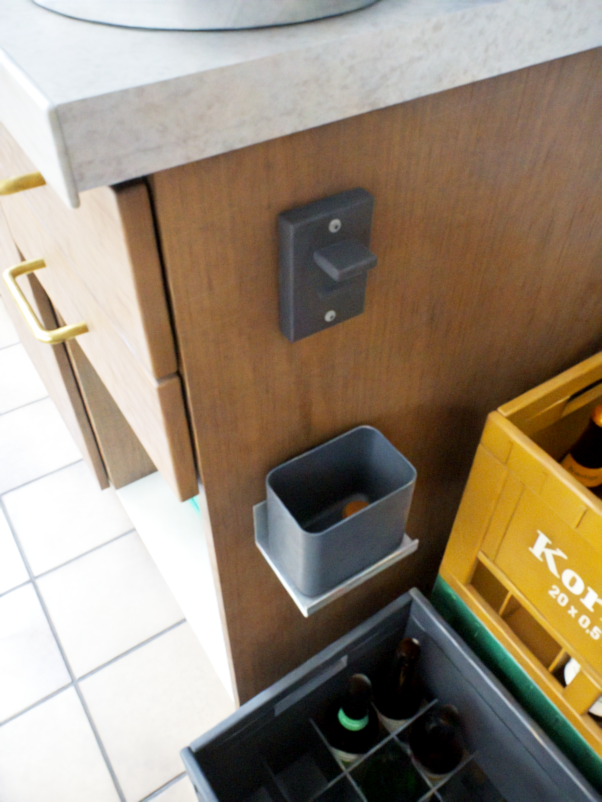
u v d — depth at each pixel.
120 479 1.107
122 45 0.321
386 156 0.407
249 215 0.377
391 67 0.356
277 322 0.446
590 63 0.457
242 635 0.725
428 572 0.939
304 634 0.824
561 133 0.488
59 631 1.075
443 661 0.801
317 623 0.825
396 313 0.513
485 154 0.456
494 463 0.629
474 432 0.730
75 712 0.990
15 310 1.162
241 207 0.371
